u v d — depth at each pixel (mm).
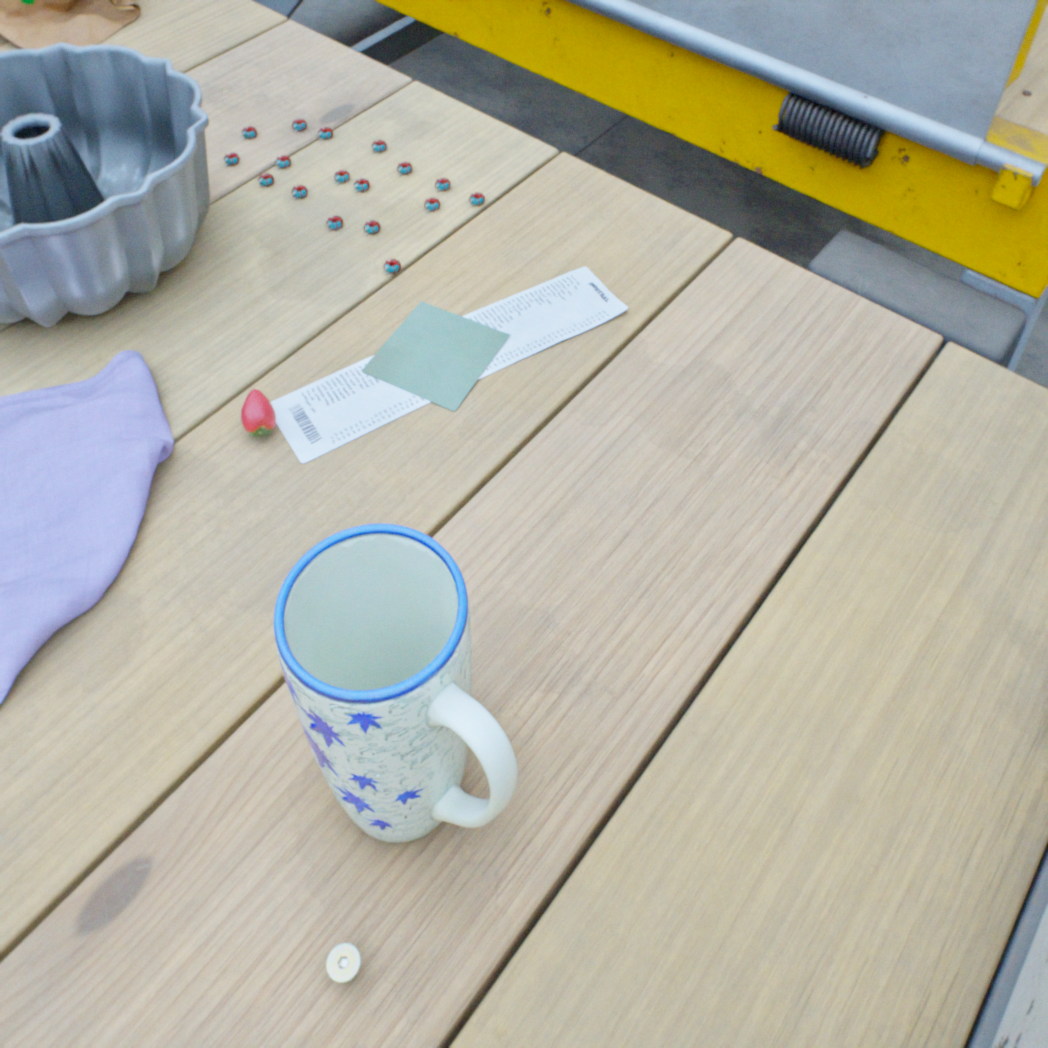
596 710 549
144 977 459
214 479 650
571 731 540
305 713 407
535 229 828
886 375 723
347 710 387
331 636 466
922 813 515
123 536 606
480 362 723
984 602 599
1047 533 634
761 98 1056
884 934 477
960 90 906
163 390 702
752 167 1110
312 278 784
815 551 622
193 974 460
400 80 982
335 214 838
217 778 520
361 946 469
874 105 955
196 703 548
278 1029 446
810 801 519
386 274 787
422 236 821
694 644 576
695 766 530
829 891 490
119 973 460
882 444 681
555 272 793
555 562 612
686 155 2583
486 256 804
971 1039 453
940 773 530
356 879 488
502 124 933
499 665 566
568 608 591
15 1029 445
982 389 717
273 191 858
